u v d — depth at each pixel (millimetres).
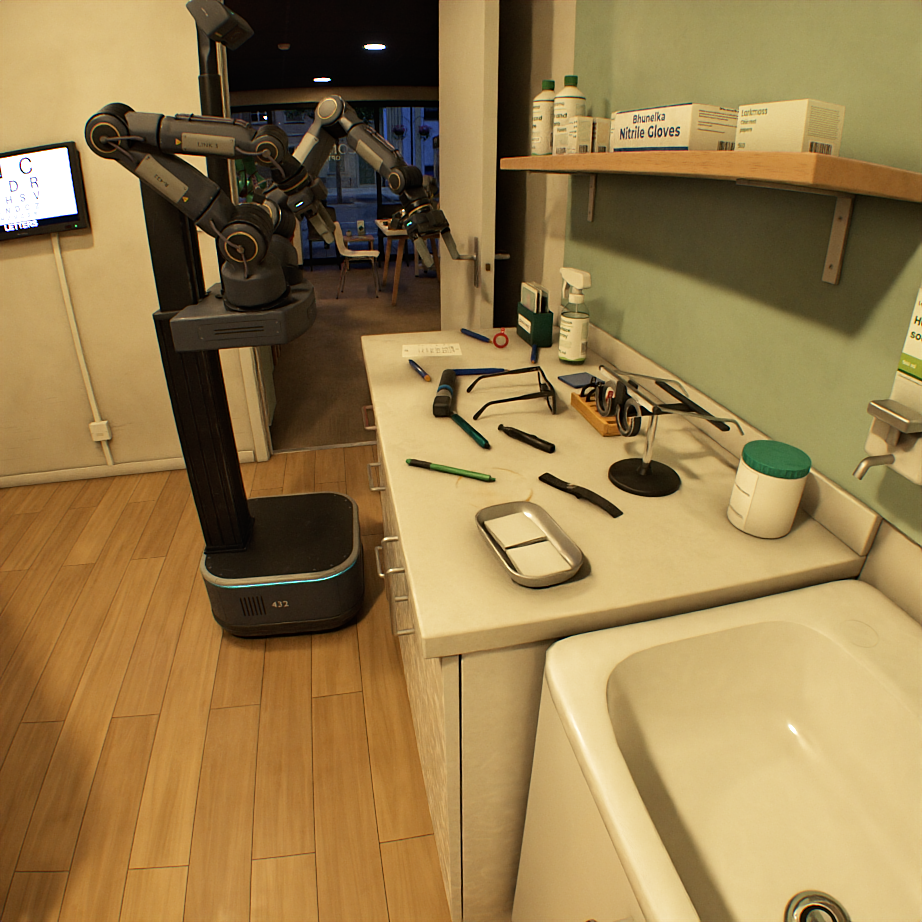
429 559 658
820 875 462
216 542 1655
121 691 1481
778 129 547
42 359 2266
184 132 966
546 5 1397
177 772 1274
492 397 1105
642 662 569
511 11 1670
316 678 1568
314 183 1109
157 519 2264
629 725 584
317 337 4677
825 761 558
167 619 1751
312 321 1420
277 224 1474
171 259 1283
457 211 1958
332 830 1175
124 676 1530
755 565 644
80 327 2249
